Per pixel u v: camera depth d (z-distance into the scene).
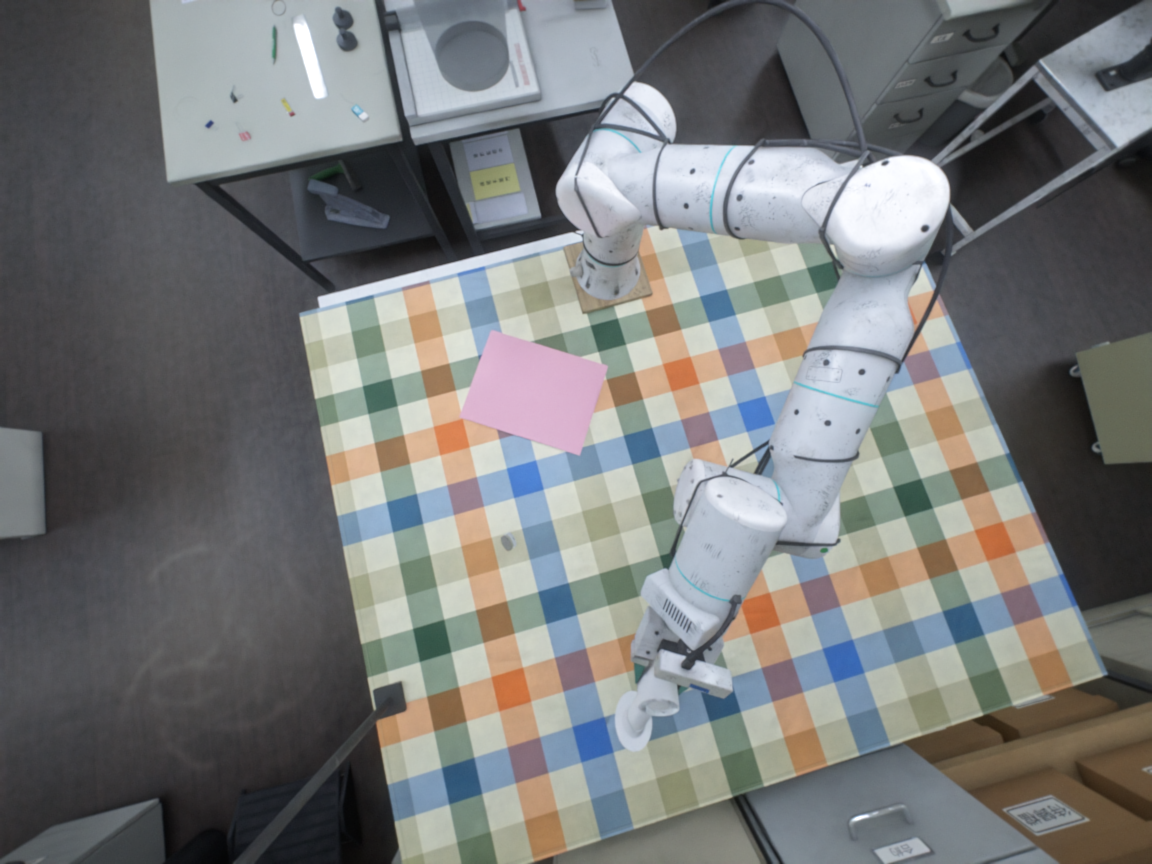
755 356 1.019
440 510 0.958
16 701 1.670
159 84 1.253
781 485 0.582
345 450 0.979
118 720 1.661
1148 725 1.199
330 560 1.760
